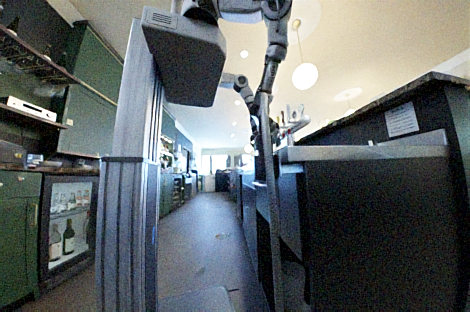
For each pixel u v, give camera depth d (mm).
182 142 5311
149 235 420
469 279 290
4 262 520
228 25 1587
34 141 1057
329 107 3746
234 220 2313
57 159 1249
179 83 561
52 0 1056
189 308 520
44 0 1003
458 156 354
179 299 563
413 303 290
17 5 797
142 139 388
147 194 404
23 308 549
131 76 401
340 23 1546
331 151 335
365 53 1962
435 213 332
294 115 1147
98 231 311
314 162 327
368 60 2093
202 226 2063
